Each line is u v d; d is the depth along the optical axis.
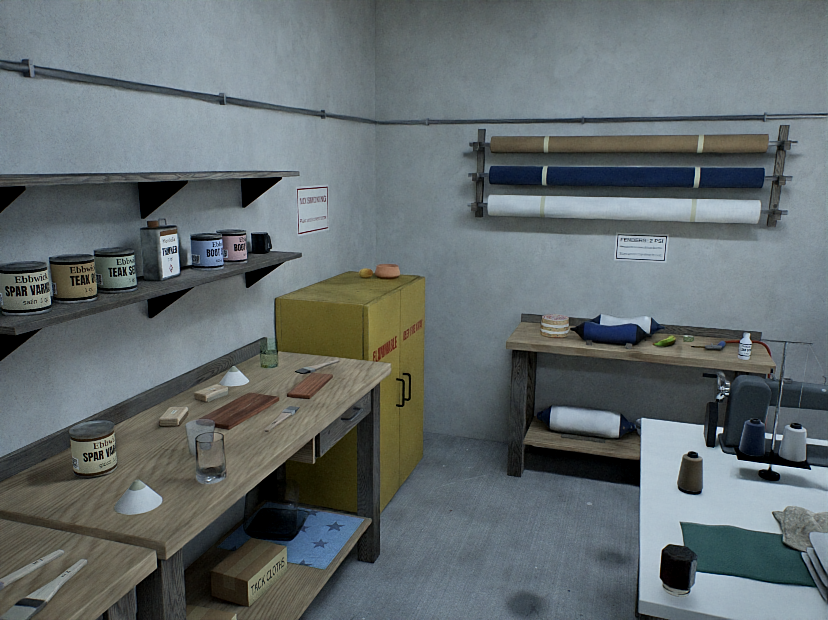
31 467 1.950
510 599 2.837
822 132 3.516
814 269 3.651
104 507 1.730
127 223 2.264
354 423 2.750
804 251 3.648
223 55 2.697
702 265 3.815
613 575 3.011
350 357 3.145
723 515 1.962
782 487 2.137
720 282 3.804
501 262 4.165
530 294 4.149
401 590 2.887
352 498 3.297
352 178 3.968
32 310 1.744
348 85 3.819
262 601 2.459
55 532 1.617
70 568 1.460
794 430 2.132
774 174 3.589
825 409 2.293
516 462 3.902
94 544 1.567
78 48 2.026
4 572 1.465
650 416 4.074
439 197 4.204
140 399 2.355
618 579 2.983
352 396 2.569
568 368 4.169
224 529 2.968
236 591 2.436
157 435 2.174
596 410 3.911
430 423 4.536
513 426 3.864
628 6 3.672
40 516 1.688
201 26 2.556
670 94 3.693
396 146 4.224
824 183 3.558
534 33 3.844
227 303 2.849
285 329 3.223
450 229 4.223
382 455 3.401
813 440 2.500
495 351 4.293
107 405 2.244
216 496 1.786
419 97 4.118
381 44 4.125
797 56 3.484
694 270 3.833
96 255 2.017
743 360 3.416
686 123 3.697
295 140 3.292
